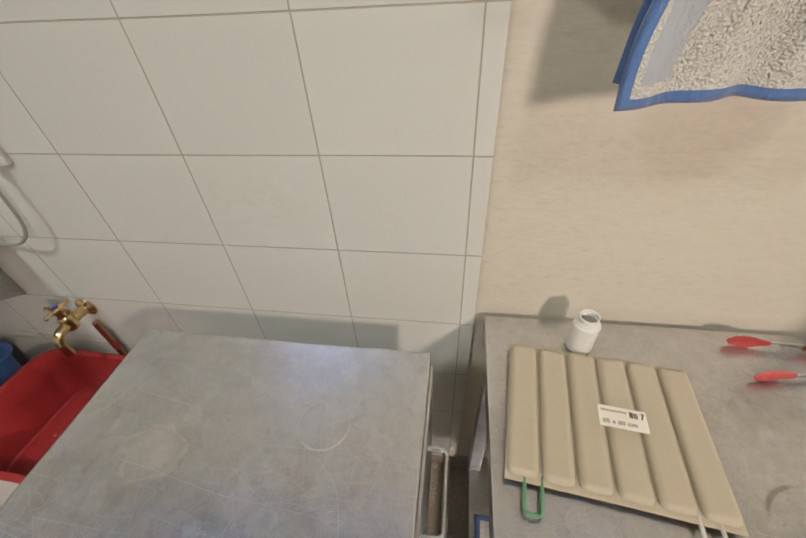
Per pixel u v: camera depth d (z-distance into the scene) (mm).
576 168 581
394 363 706
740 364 679
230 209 722
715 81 363
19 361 1294
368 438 602
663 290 715
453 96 530
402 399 650
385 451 585
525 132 556
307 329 943
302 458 584
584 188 601
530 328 767
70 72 585
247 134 612
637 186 586
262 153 632
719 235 622
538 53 486
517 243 690
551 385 642
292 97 562
